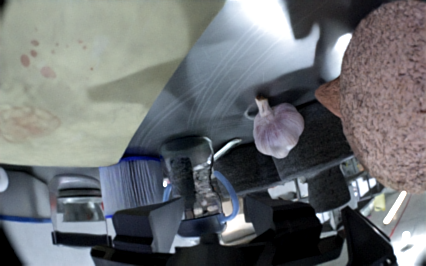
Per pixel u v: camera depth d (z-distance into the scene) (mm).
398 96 74
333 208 241
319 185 260
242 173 361
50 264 1222
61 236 267
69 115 125
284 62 159
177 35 91
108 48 85
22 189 239
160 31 86
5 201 206
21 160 176
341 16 117
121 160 281
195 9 80
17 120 106
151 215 130
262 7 104
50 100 103
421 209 4230
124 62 98
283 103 226
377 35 86
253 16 109
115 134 174
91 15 66
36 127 124
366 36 95
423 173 70
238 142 325
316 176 268
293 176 260
